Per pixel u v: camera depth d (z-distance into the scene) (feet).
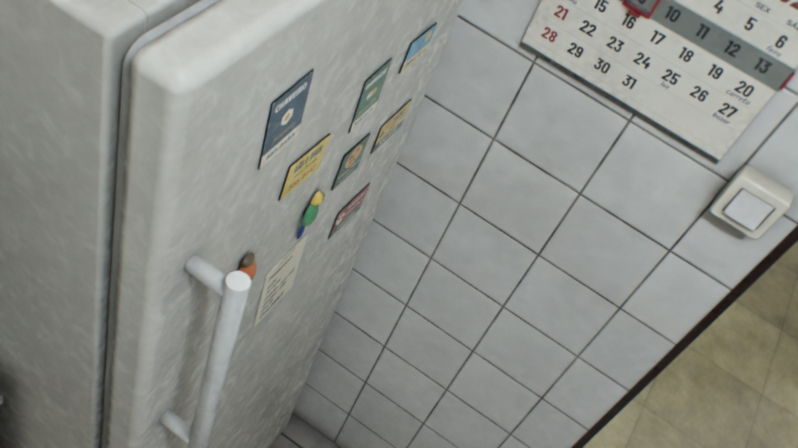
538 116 3.902
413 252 4.881
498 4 3.675
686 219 3.811
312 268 3.921
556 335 4.668
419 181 4.530
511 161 4.133
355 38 2.562
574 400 4.900
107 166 2.134
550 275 4.434
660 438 7.547
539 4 3.575
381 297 5.274
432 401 5.634
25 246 2.608
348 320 5.595
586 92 3.701
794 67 3.175
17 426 3.670
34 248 2.584
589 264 4.254
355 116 3.036
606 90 3.631
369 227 4.953
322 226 3.608
